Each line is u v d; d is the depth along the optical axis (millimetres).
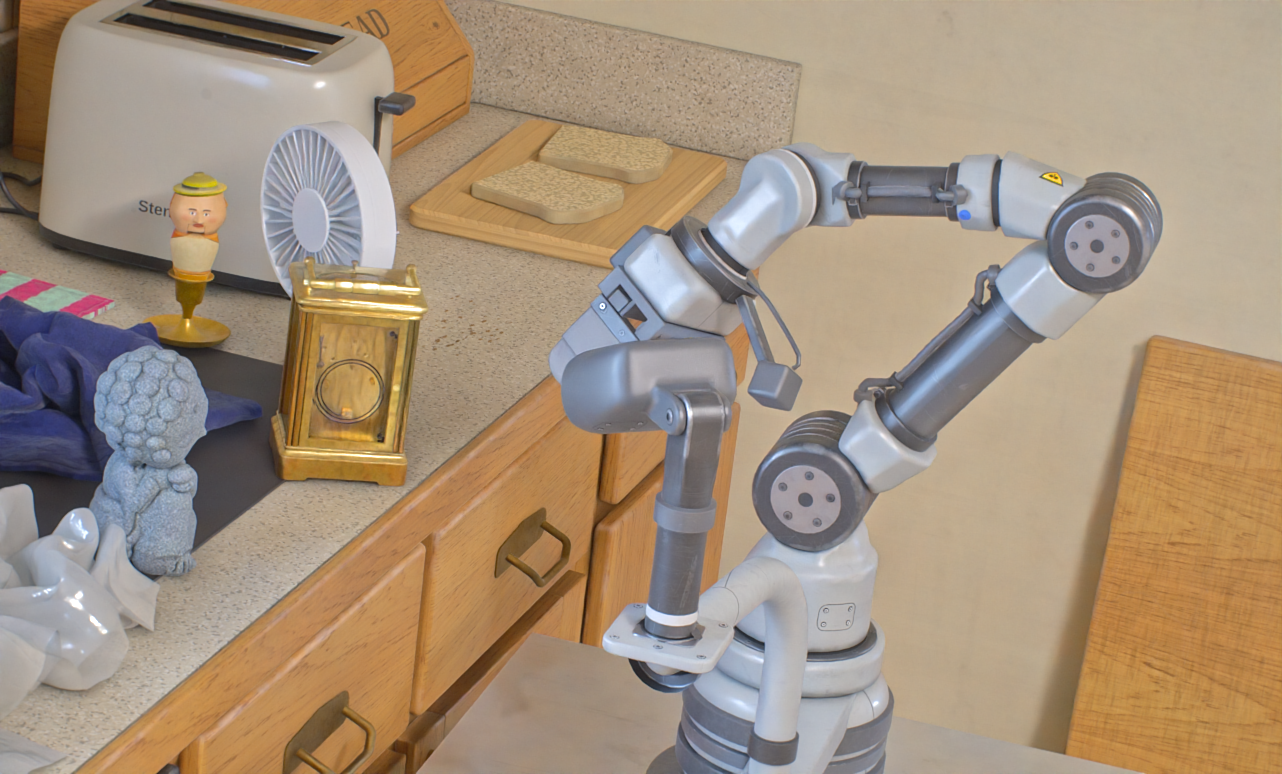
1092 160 3263
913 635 3472
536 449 2821
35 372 2529
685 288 2257
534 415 2723
